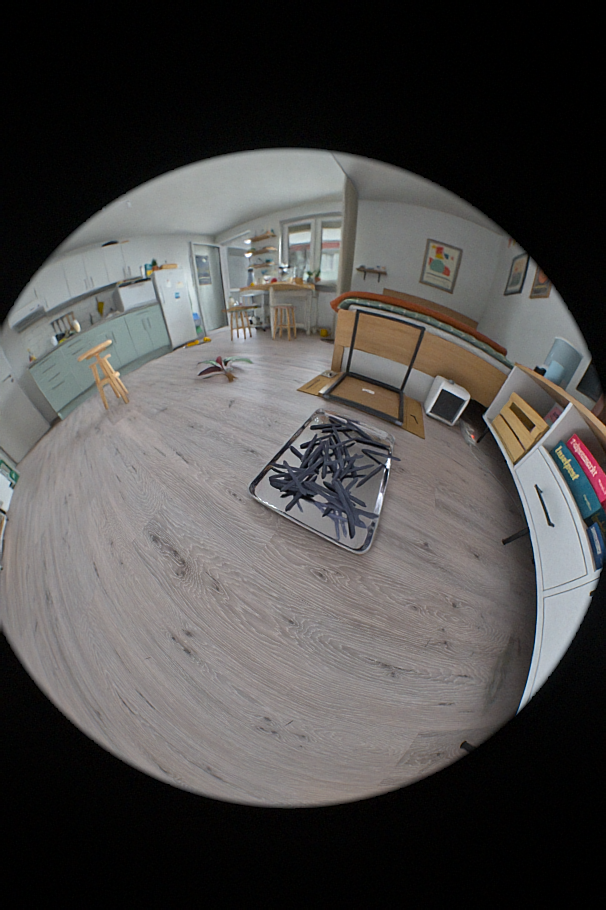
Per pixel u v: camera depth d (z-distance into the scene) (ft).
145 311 4.394
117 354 4.571
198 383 3.209
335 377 3.216
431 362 2.210
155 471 1.687
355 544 1.247
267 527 1.342
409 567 1.101
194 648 0.752
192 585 1.031
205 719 0.413
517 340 1.353
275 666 0.729
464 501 1.444
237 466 1.726
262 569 1.142
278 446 1.904
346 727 0.405
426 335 1.931
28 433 2.321
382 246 3.003
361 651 0.767
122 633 0.680
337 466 1.729
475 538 1.163
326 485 1.587
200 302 7.047
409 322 1.836
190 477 1.637
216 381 3.188
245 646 0.806
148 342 5.576
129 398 3.246
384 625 0.860
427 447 1.983
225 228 3.731
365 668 0.686
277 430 2.080
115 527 1.234
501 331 1.903
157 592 0.955
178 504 1.442
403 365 2.646
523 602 0.576
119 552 1.092
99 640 0.563
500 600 0.714
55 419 3.656
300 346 5.231
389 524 1.340
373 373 3.143
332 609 0.967
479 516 1.309
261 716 0.486
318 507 1.450
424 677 0.544
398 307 2.021
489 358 1.453
